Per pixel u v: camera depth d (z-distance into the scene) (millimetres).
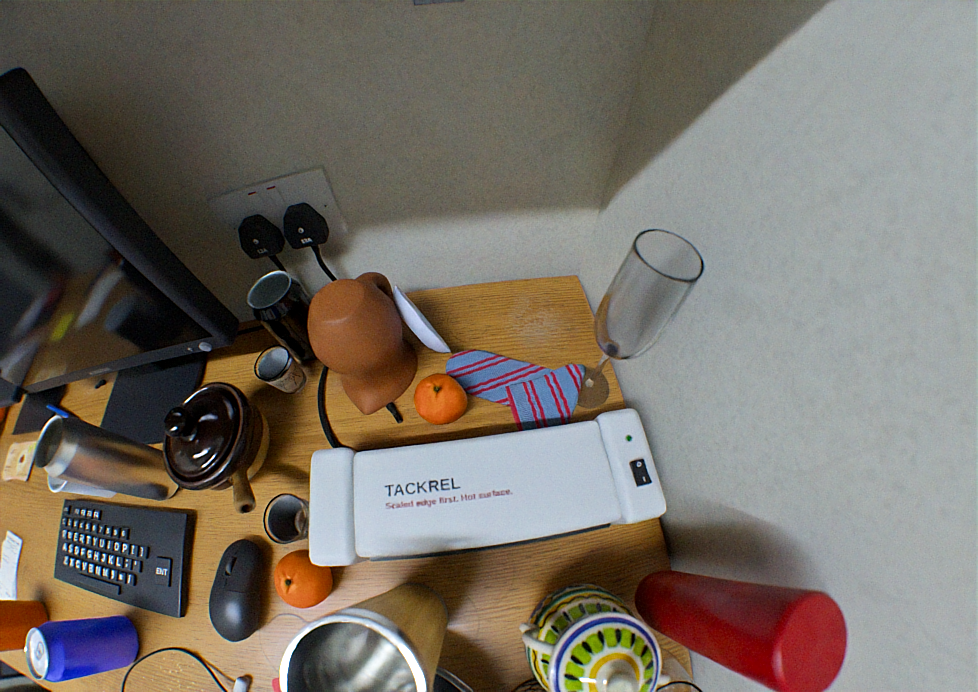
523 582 284
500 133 276
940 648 51
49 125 85
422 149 281
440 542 243
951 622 51
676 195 230
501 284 457
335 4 152
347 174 289
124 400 357
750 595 127
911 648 65
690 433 265
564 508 254
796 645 89
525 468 271
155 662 215
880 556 94
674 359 278
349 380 347
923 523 75
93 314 208
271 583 275
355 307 268
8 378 232
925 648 58
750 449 193
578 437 283
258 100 200
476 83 229
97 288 187
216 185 256
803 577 141
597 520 250
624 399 393
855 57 66
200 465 253
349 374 310
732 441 211
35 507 276
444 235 386
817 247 123
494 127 270
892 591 83
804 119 106
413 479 266
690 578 189
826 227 115
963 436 61
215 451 260
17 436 330
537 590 280
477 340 412
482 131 272
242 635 226
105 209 145
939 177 55
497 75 224
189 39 136
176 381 372
